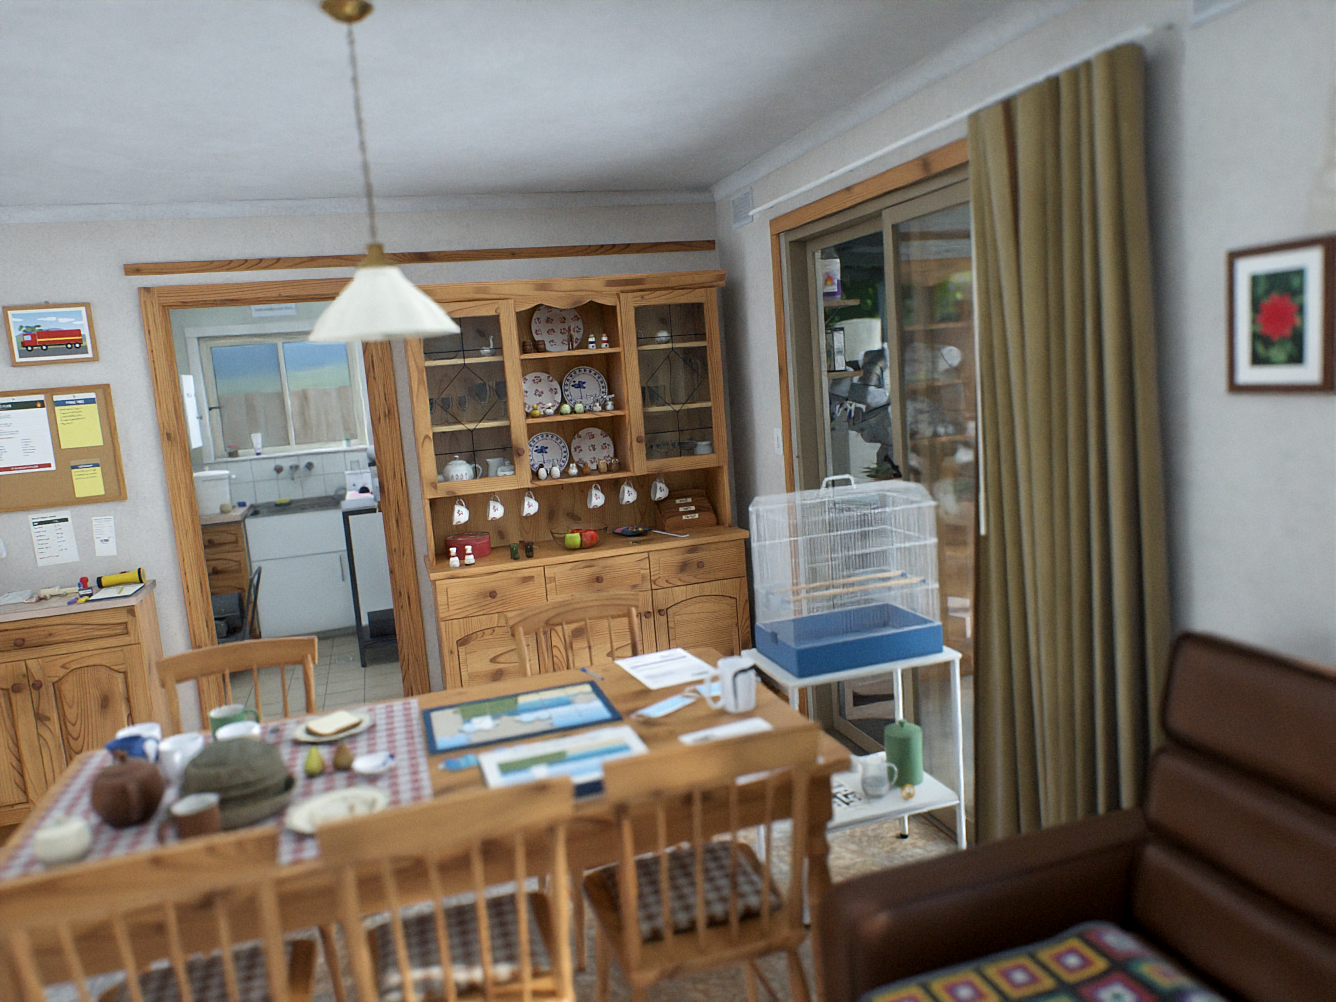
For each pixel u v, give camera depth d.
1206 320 1.962
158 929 1.715
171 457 3.927
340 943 2.824
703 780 1.754
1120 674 2.144
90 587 3.709
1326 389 1.714
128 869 1.482
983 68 2.541
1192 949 1.694
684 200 4.447
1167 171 2.012
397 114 2.839
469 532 4.236
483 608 3.922
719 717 2.316
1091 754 2.289
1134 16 2.048
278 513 6.150
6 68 2.216
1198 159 1.936
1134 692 2.134
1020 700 2.550
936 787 2.873
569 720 2.354
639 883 2.100
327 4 1.972
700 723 2.287
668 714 2.363
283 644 2.772
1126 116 1.955
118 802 1.929
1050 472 2.298
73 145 2.894
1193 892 1.713
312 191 3.817
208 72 2.350
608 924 2.013
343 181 3.681
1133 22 2.052
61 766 3.639
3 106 2.483
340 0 1.961
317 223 4.010
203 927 1.737
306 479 6.663
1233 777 1.685
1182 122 1.963
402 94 2.650
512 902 2.068
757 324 4.188
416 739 2.326
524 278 4.282
